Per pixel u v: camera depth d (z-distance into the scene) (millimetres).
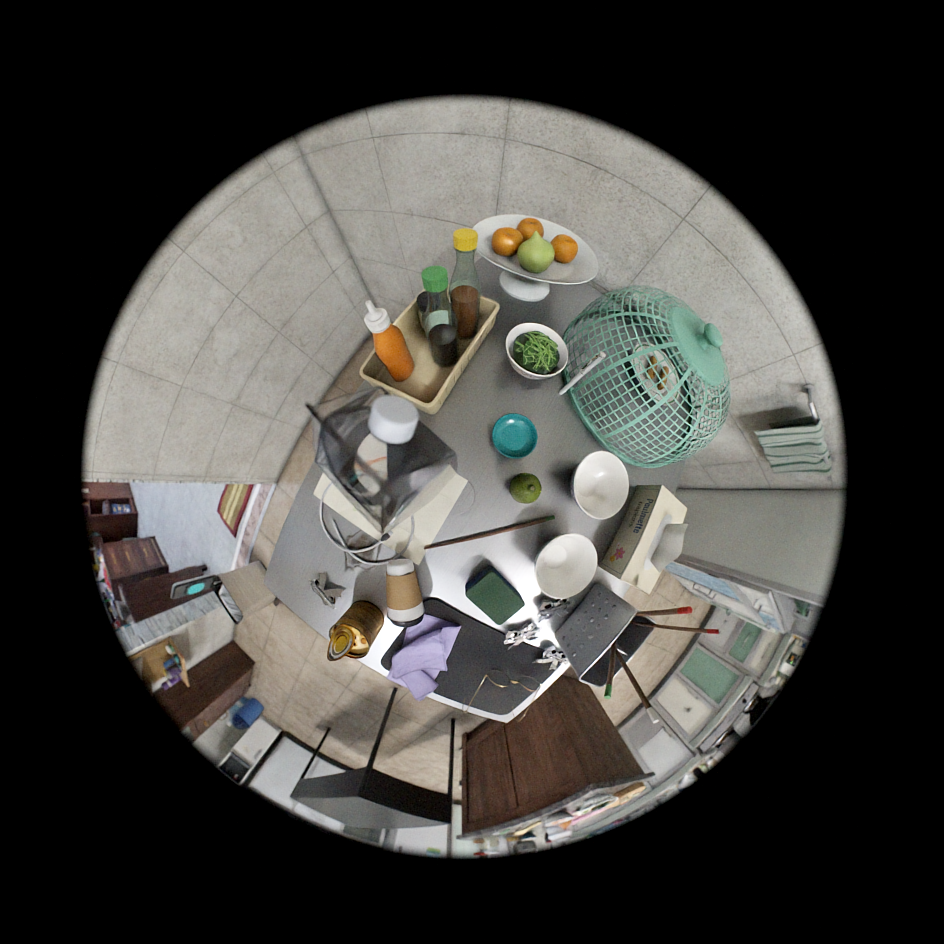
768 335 135
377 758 980
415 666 310
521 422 334
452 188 262
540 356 286
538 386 346
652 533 273
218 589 734
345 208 366
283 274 451
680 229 129
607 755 411
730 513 496
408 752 993
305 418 1061
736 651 598
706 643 885
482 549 335
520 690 319
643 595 1067
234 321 410
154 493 1059
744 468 415
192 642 573
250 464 825
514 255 280
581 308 355
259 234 267
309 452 1090
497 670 320
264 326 532
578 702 796
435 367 342
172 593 432
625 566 274
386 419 93
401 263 597
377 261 621
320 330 793
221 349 425
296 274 495
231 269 279
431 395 340
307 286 574
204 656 673
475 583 305
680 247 159
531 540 336
